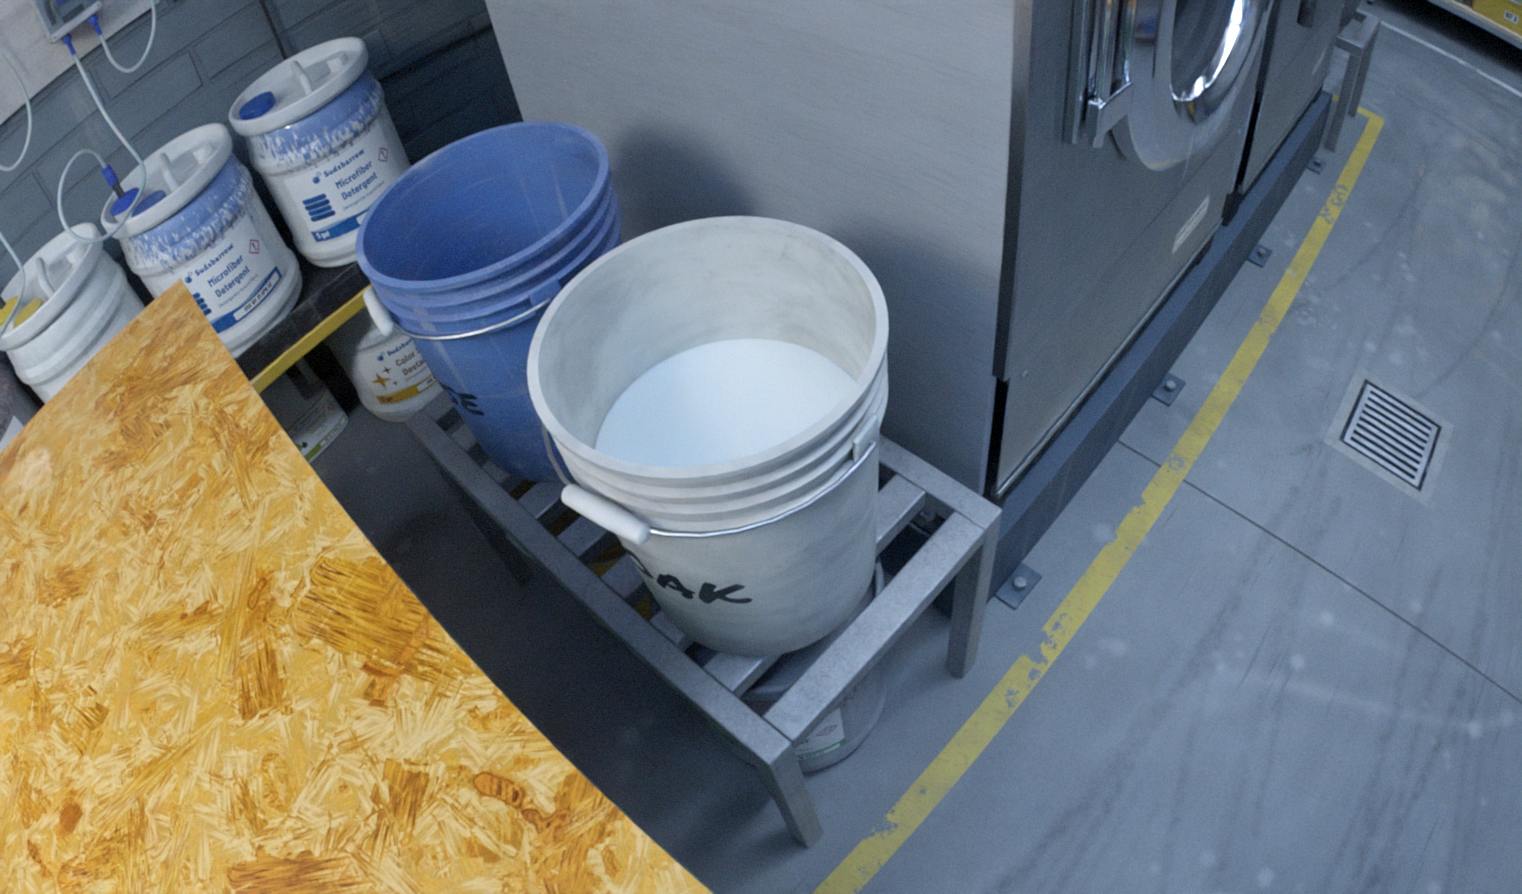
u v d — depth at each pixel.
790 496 0.690
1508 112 2.347
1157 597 1.405
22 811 0.465
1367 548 1.398
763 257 0.828
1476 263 1.838
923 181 0.878
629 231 1.429
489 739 0.506
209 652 0.557
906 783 1.266
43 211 1.160
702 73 1.001
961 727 1.312
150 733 0.514
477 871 0.453
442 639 0.552
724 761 1.316
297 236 1.449
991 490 1.217
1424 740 1.156
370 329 1.596
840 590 0.877
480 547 1.607
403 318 0.882
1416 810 1.086
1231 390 1.657
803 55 0.864
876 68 0.808
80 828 0.461
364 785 0.489
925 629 1.423
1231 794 1.176
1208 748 1.230
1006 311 0.925
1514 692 1.161
